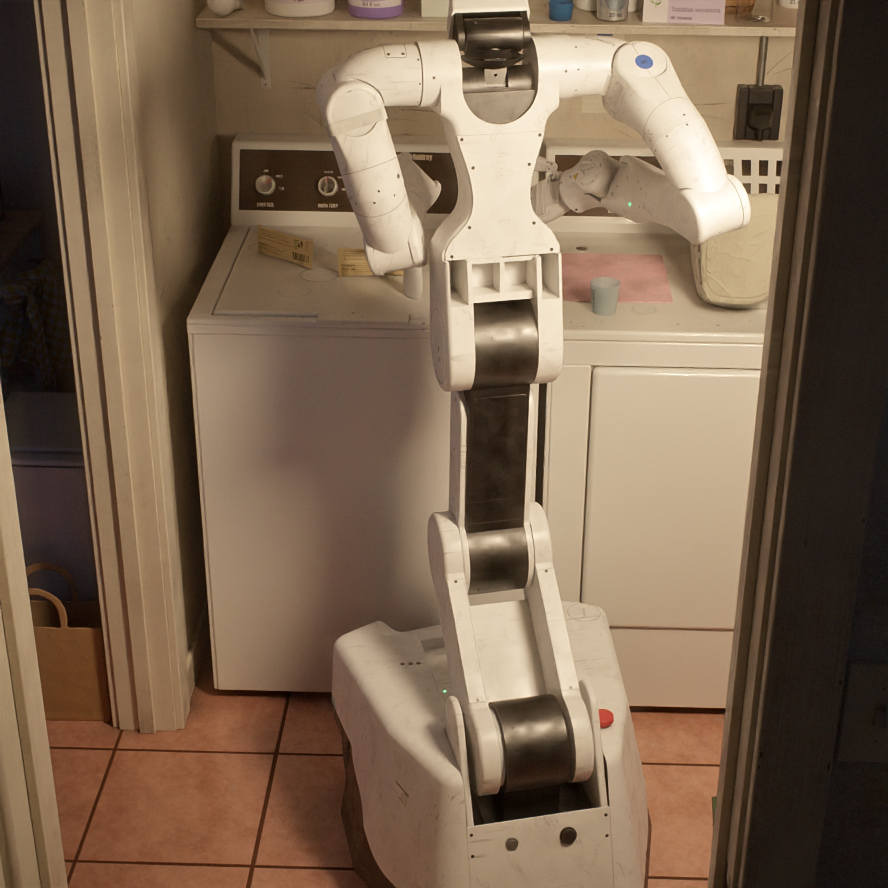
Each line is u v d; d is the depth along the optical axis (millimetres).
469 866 2721
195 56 3482
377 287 3244
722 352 3082
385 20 3372
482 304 2656
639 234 3558
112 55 2771
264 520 3307
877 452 1394
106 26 2748
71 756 3346
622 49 2545
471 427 2735
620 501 3224
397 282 3270
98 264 2935
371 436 3211
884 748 1530
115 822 3163
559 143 3588
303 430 3210
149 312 3002
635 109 2519
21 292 3568
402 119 3742
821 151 1273
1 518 2130
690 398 3115
